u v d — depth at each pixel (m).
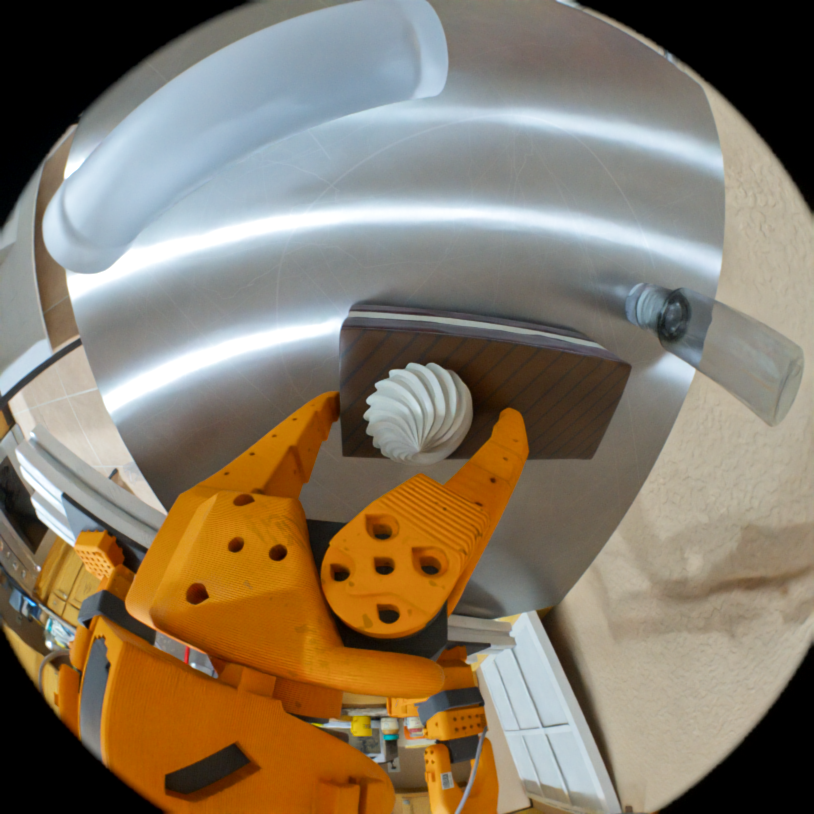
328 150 0.085
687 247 0.108
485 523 0.051
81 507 0.126
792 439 0.100
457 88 0.071
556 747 0.315
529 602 0.337
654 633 0.235
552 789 0.275
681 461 0.235
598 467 0.199
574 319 0.135
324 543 0.052
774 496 0.117
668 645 0.205
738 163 0.068
